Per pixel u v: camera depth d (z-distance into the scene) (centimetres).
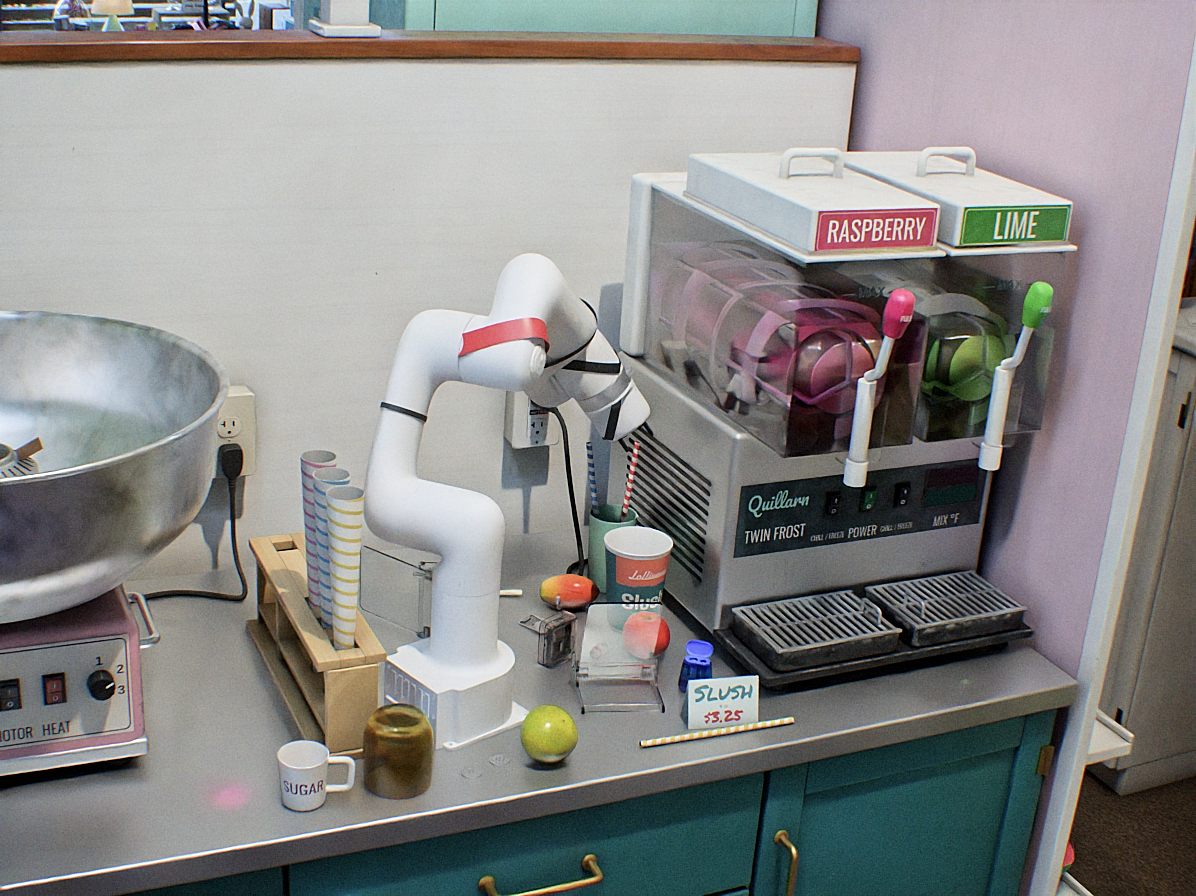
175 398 188.3
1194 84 182.3
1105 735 224.2
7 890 154.3
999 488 223.4
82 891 157.9
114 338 191.9
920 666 210.8
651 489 223.4
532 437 236.4
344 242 218.1
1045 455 213.7
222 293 213.5
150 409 191.5
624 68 226.2
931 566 221.9
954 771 208.3
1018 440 218.6
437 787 177.0
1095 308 201.9
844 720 196.5
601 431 210.8
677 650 210.9
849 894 208.3
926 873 213.4
